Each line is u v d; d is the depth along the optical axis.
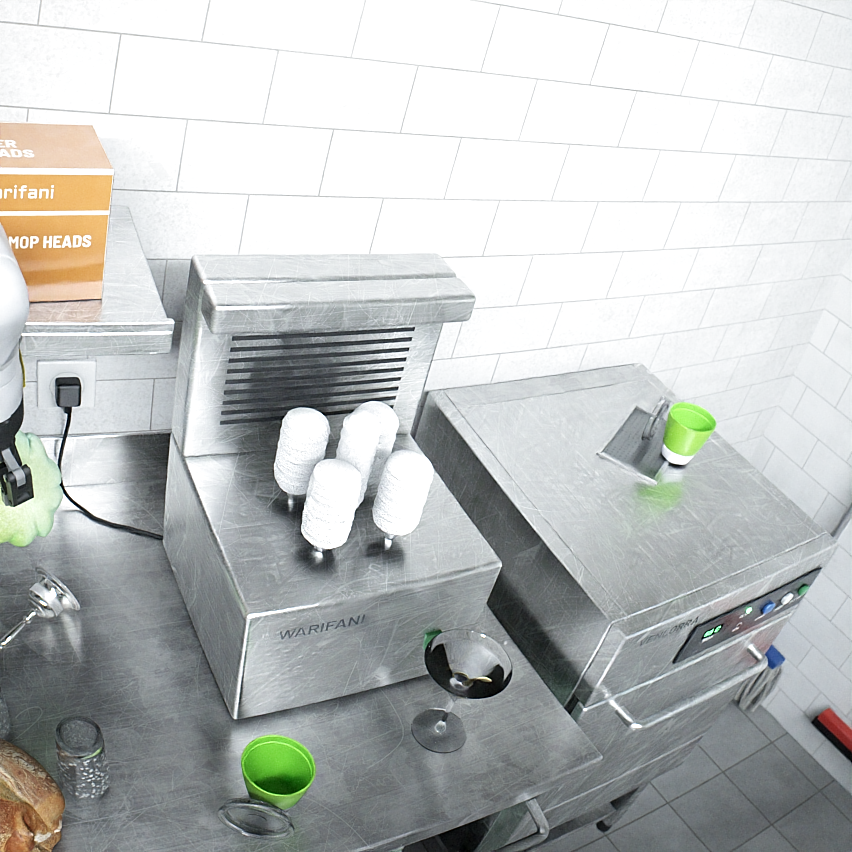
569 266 1.514
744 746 1.942
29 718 0.744
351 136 1.171
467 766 0.905
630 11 1.354
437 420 1.379
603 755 1.199
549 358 1.588
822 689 1.954
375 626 0.908
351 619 0.877
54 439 1.073
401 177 1.244
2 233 0.591
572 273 1.526
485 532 1.258
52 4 0.878
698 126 1.551
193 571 0.943
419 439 1.422
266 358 0.983
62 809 0.630
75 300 0.809
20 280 0.572
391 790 0.841
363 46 1.126
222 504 0.928
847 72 1.745
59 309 0.785
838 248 2.017
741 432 2.141
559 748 0.968
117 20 0.929
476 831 1.236
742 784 1.814
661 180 1.554
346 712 0.933
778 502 1.372
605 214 1.510
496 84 1.270
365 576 0.900
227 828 0.719
